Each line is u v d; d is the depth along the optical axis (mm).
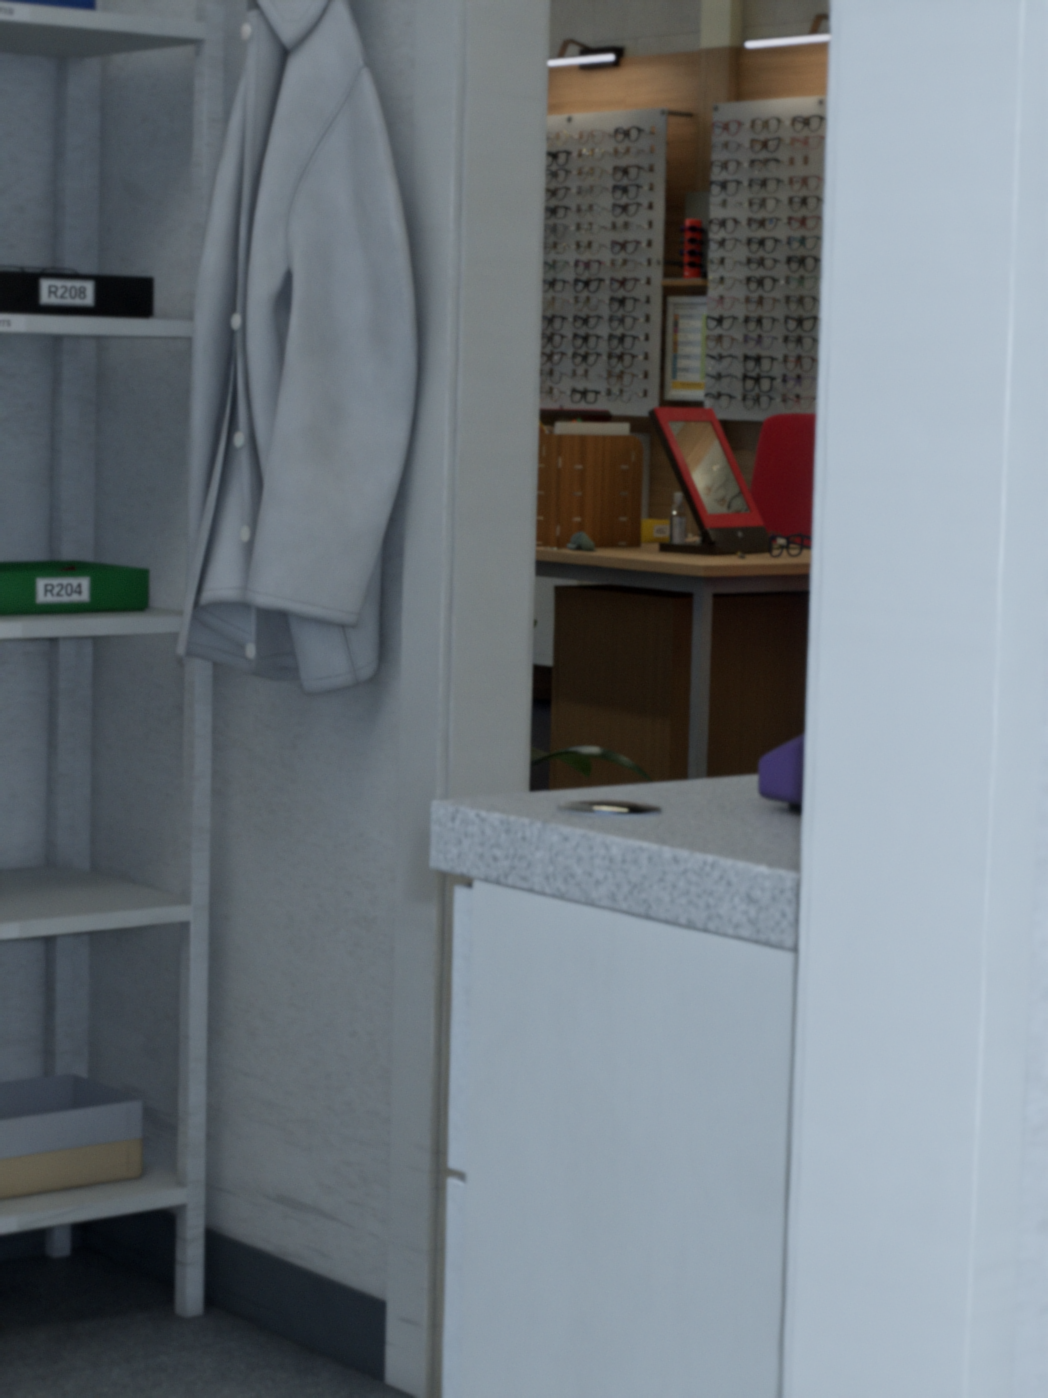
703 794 1767
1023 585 1258
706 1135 1551
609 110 10708
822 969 1338
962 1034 1276
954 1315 1286
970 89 1250
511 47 3394
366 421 3432
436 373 3406
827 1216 1342
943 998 1284
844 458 1315
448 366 3391
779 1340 1516
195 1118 3768
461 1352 1718
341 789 3600
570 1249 1638
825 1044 1339
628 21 10639
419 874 3468
